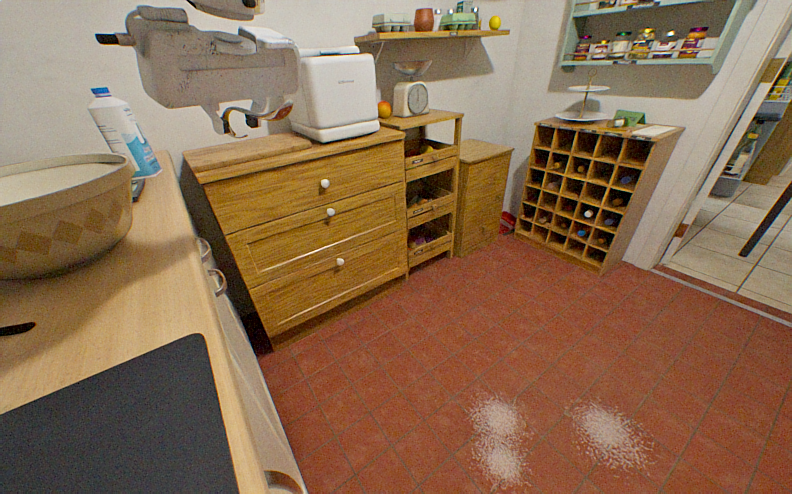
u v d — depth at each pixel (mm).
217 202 969
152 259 491
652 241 1725
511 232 2263
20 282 457
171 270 461
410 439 1093
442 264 1976
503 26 1823
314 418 1176
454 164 1639
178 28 319
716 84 1325
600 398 1179
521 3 1825
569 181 1771
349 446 1085
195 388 284
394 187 1359
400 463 1031
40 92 925
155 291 420
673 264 1843
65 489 221
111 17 940
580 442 1054
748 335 1385
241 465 232
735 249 1935
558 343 1406
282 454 707
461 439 1084
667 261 1824
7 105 901
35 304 411
